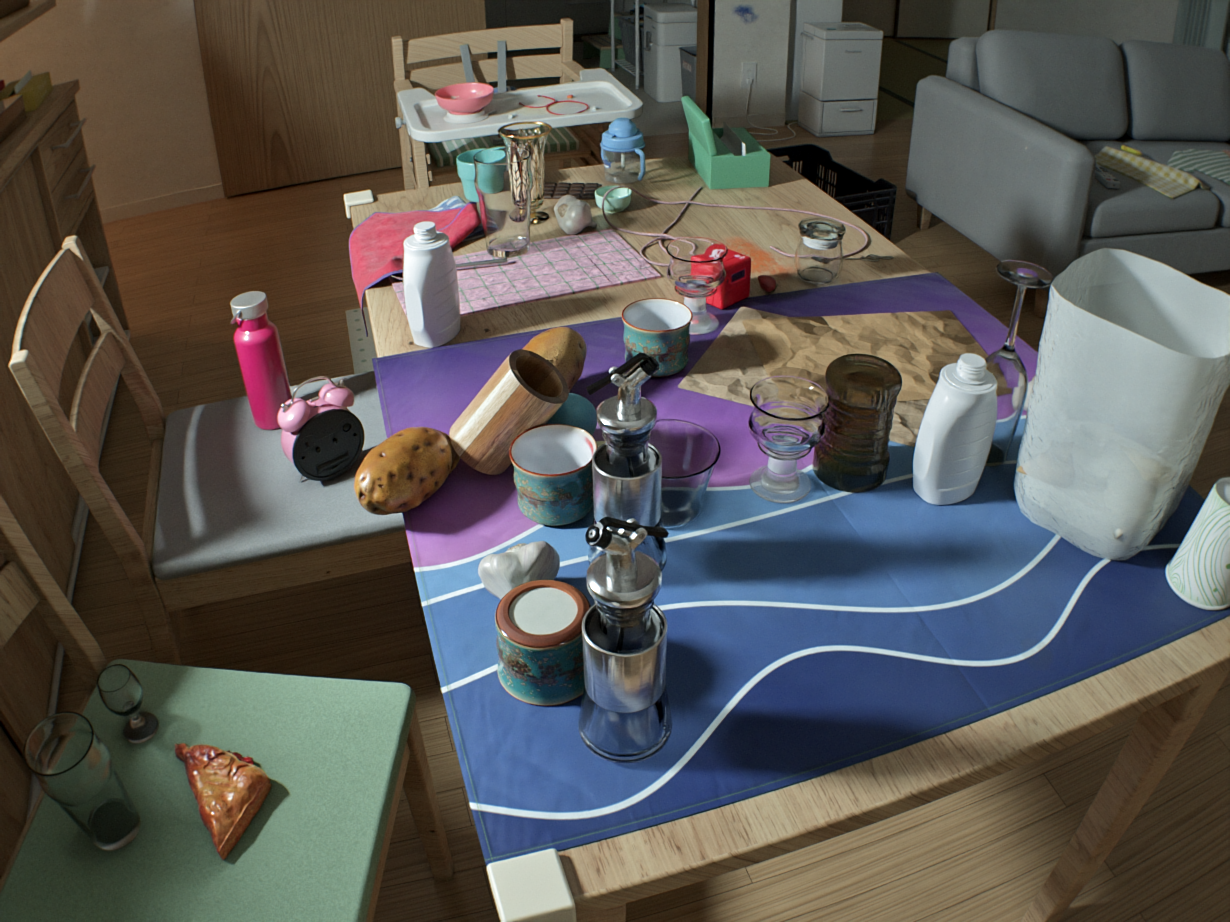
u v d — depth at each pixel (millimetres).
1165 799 1386
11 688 1325
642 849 635
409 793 1189
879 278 1347
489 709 736
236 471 1423
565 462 949
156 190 3538
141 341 2681
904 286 1325
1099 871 1294
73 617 1059
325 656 1697
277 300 2859
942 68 5378
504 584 799
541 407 908
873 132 4155
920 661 768
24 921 802
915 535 896
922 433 901
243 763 952
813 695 744
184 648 1702
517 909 588
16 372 1032
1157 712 920
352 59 3469
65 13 2996
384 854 998
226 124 3449
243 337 1416
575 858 630
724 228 1488
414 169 2260
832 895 1306
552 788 677
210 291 2935
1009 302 2814
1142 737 948
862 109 4070
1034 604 816
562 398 925
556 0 5494
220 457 1454
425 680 1655
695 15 4306
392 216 1528
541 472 952
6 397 1542
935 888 1302
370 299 1306
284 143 3574
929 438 892
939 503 929
